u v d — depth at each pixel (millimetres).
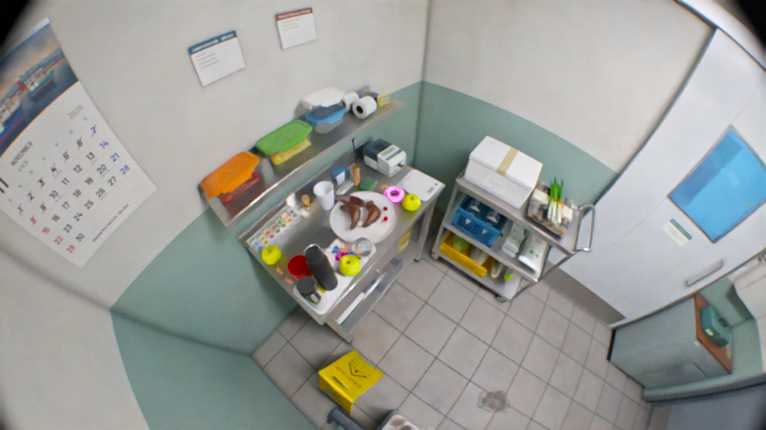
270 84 635
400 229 1010
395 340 1533
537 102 962
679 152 506
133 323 552
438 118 1473
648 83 482
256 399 956
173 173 529
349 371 1114
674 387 758
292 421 1033
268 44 532
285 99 721
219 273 893
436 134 1585
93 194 326
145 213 499
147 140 410
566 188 1168
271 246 887
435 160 1774
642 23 334
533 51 782
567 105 857
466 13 829
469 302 1675
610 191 920
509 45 836
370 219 955
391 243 970
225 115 577
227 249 874
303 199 1022
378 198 1083
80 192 289
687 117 396
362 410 1268
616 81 596
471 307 1653
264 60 560
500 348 1469
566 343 1435
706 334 520
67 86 153
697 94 304
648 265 925
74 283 328
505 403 1246
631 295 1129
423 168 1924
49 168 189
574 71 715
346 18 661
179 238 649
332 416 1206
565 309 1594
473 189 1153
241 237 885
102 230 383
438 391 1330
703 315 567
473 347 1486
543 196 1051
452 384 1352
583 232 1207
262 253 868
